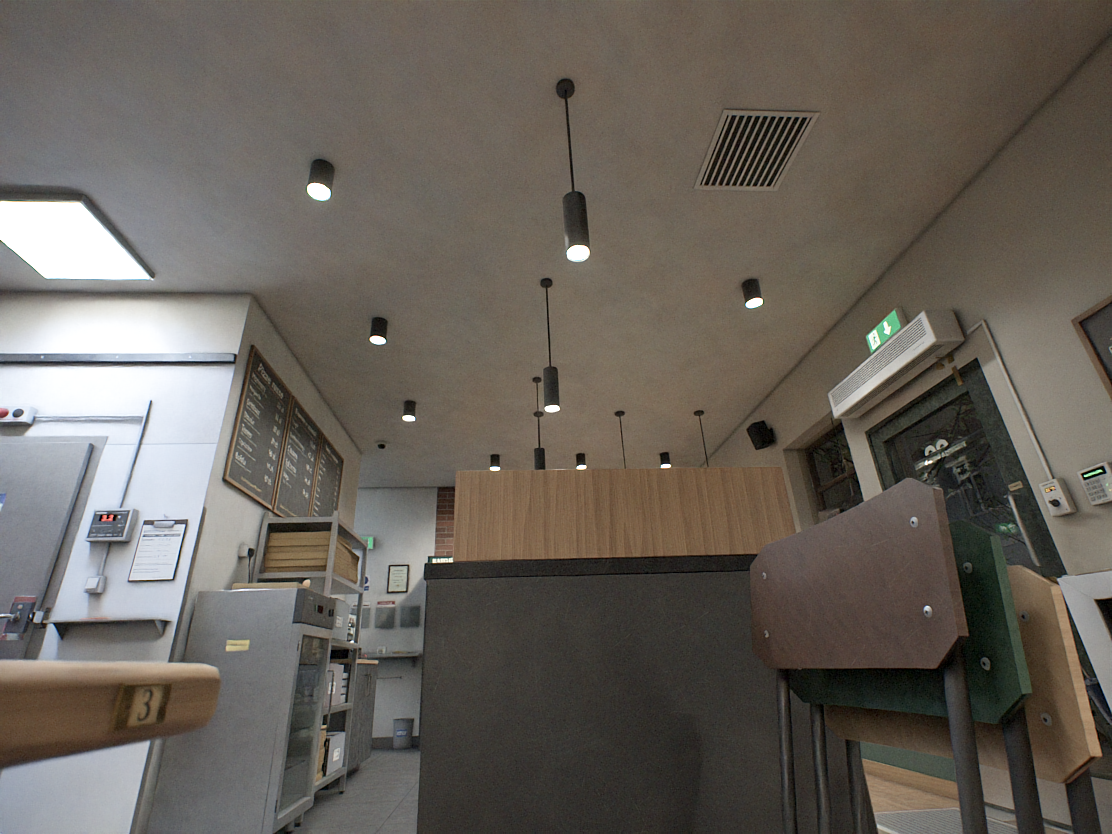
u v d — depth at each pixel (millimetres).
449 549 7031
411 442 5916
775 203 2993
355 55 2201
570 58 2241
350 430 5570
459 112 2441
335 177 2736
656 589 971
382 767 4780
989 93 2446
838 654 628
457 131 2526
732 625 953
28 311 3388
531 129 2530
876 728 671
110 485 2970
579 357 4412
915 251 3296
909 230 3219
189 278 3384
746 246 3296
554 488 1038
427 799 825
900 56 2281
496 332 4043
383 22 2093
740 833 830
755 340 4269
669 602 963
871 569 589
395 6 2044
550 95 2383
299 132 2503
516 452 6299
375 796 3656
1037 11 2138
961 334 2927
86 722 173
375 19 2082
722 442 6236
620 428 5765
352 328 3933
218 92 2320
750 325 4075
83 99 2327
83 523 2880
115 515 2856
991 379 2787
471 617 935
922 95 2443
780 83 2369
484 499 1021
